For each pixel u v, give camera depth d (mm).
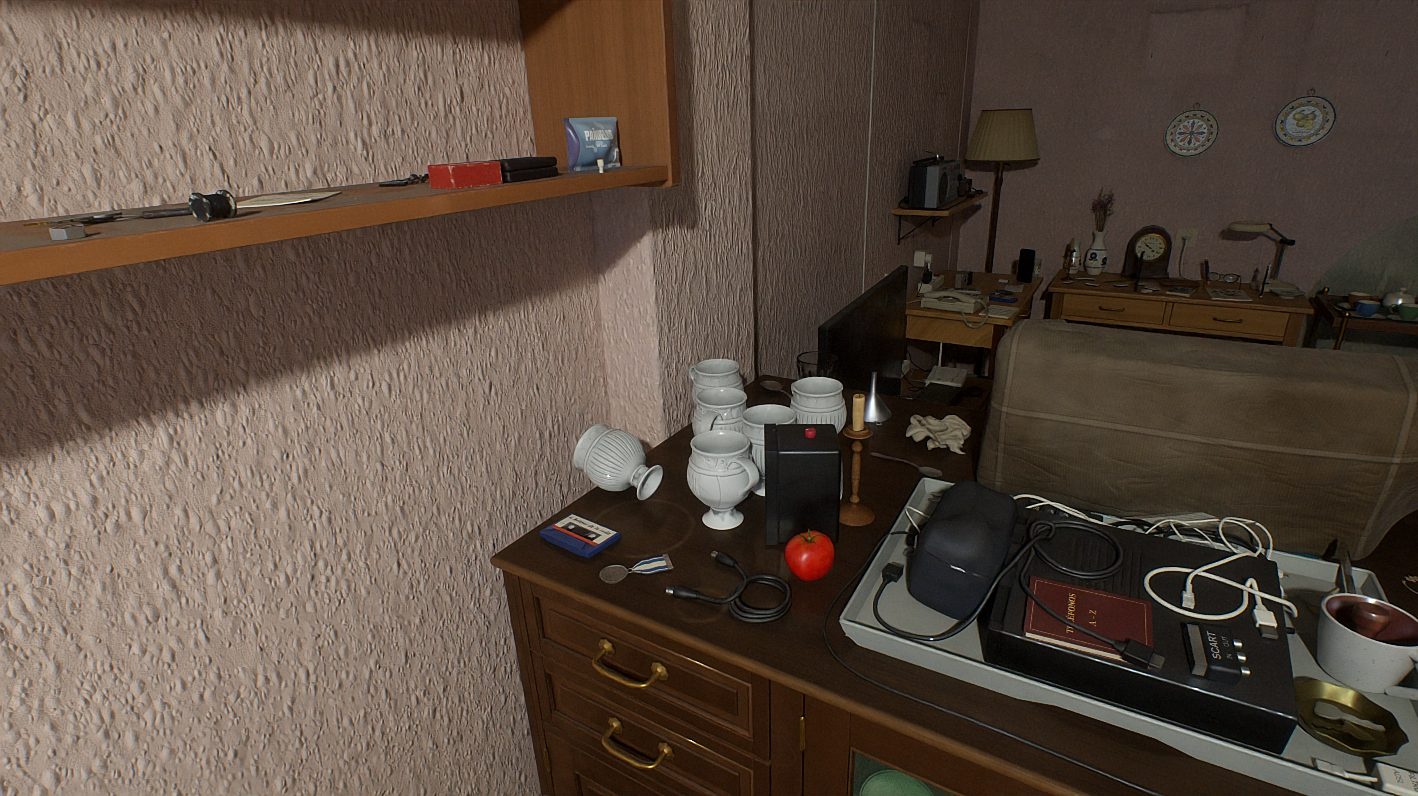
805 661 753
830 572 898
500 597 1168
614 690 937
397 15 852
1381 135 2700
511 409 1121
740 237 1427
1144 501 941
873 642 756
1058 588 711
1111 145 3174
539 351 1154
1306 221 2903
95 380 656
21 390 611
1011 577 744
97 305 648
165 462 716
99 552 680
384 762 1016
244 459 783
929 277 2918
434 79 909
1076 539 776
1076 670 666
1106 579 723
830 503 925
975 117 3429
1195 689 612
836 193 2133
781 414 1093
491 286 1046
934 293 2686
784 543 952
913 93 2619
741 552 946
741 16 1297
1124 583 715
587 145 911
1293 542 877
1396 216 2753
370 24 826
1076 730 656
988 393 2504
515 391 1122
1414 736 619
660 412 1282
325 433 860
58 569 654
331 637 911
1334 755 604
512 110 1027
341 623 920
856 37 2073
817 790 790
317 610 888
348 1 799
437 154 931
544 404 1185
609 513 1053
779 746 799
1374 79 2659
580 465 1103
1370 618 656
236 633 805
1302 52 2740
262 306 773
